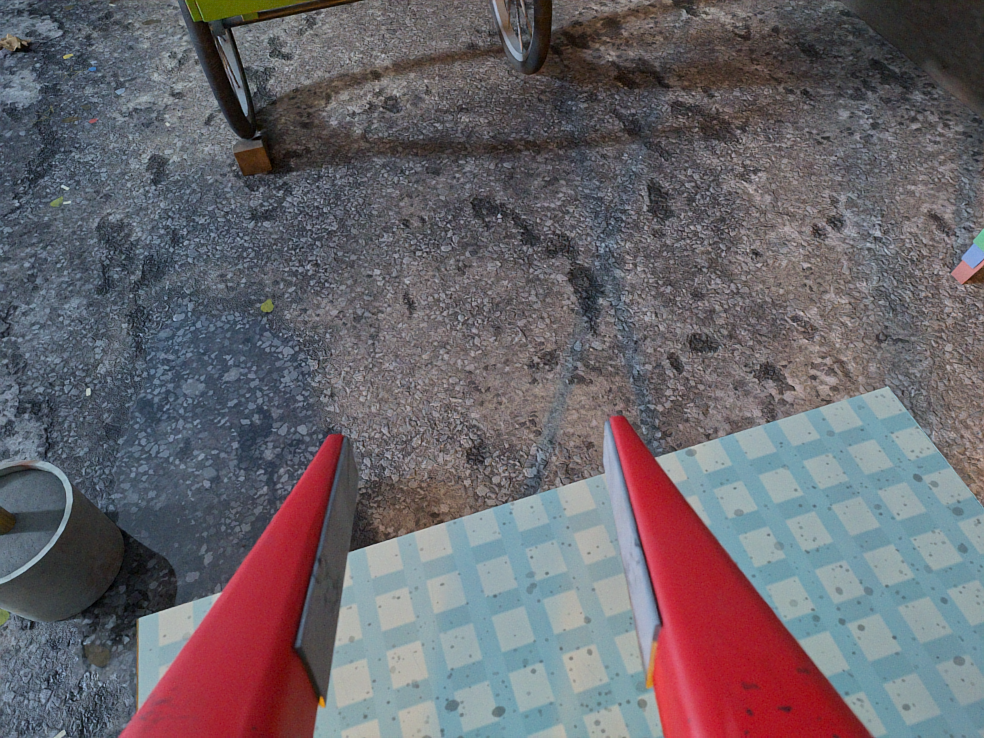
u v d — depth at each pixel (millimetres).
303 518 151
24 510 1167
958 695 450
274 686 120
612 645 478
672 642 123
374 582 513
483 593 504
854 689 455
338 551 157
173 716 116
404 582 511
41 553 1109
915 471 539
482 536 528
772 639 121
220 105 1733
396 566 519
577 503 539
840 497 530
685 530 142
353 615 500
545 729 451
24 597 1144
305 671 132
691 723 112
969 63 1875
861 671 461
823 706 111
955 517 517
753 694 113
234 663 124
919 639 470
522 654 478
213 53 1635
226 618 131
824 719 110
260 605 133
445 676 473
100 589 1257
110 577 1272
